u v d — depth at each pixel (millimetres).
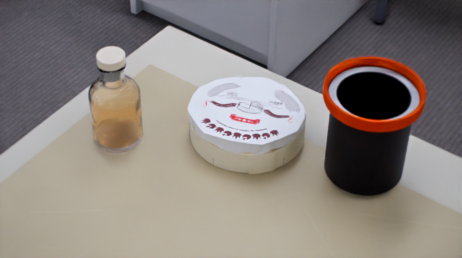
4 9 2368
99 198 874
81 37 2284
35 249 828
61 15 2350
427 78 2180
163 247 831
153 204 869
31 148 927
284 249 831
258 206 869
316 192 882
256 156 884
